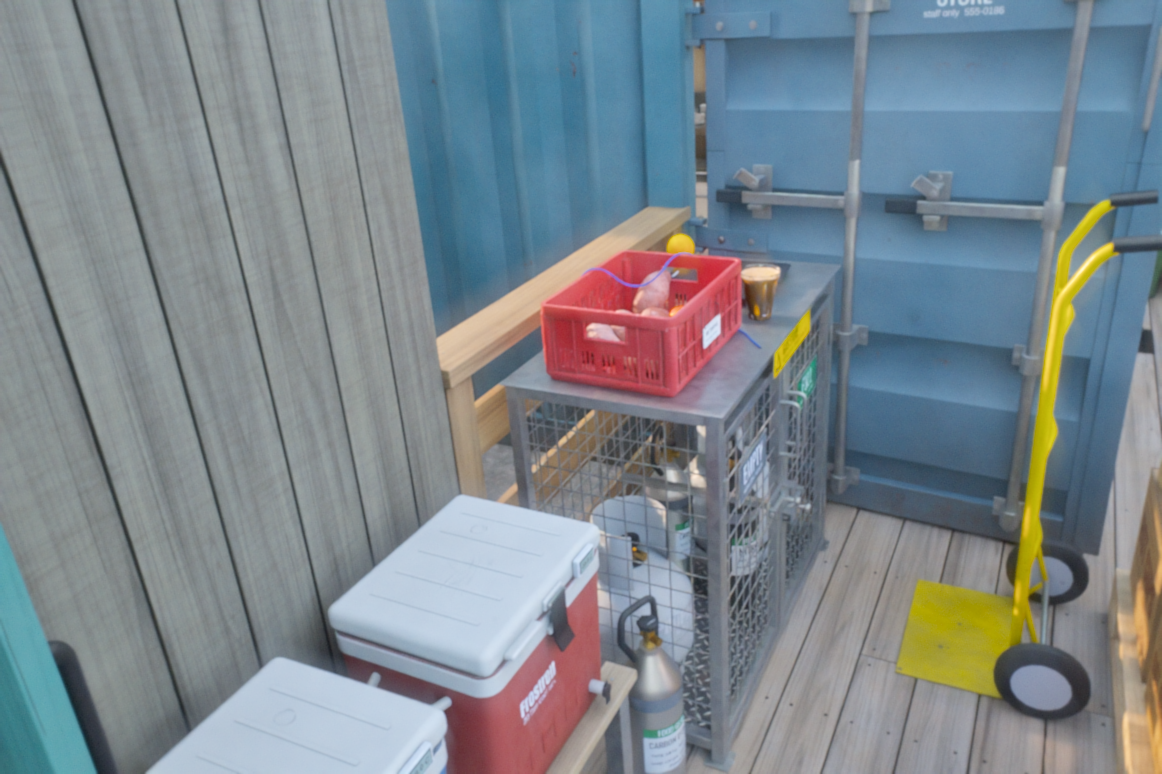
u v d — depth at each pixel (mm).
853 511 3045
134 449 1244
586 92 2907
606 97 2862
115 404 1210
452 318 3539
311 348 1514
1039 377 2611
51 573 1164
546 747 1596
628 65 2809
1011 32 2302
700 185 4769
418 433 1807
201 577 1374
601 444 2421
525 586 1506
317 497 1573
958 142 2454
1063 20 2237
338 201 1526
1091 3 2142
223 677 1440
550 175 3070
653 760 1977
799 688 2339
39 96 1076
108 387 1198
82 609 1209
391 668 1471
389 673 1484
